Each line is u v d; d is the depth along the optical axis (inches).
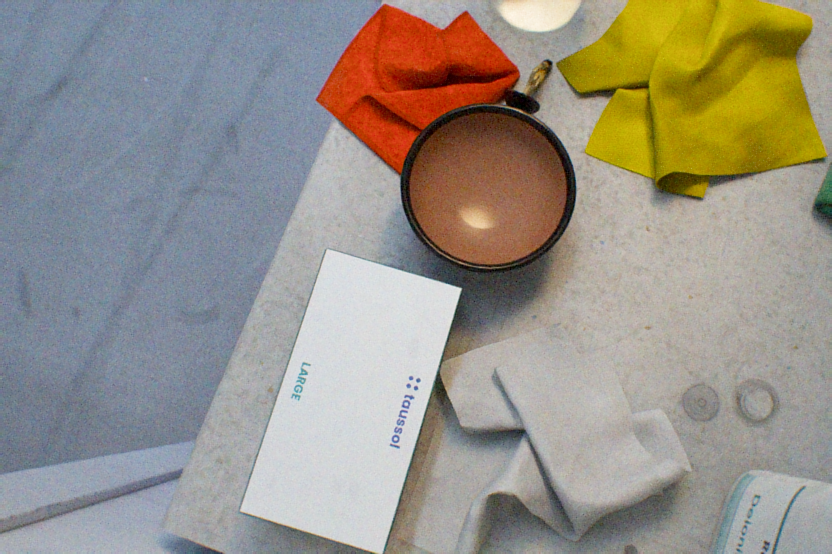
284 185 64.56
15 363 61.50
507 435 25.88
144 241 63.45
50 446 60.48
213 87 65.88
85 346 61.87
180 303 62.65
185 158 64.75
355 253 26.92
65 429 60.73
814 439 26.22
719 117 27.95
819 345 26.78
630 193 27.55
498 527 25.47
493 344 26.25
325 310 23.86
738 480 25.51
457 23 27.93
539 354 26.18
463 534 23.58
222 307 62.68
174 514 25.28
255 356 26.23
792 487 22.04
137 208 63.91
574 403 25.40
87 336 62.01
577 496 23.72
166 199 64.10
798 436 26.22
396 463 23.12
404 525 25.36
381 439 23.23
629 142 27.82
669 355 26.59
